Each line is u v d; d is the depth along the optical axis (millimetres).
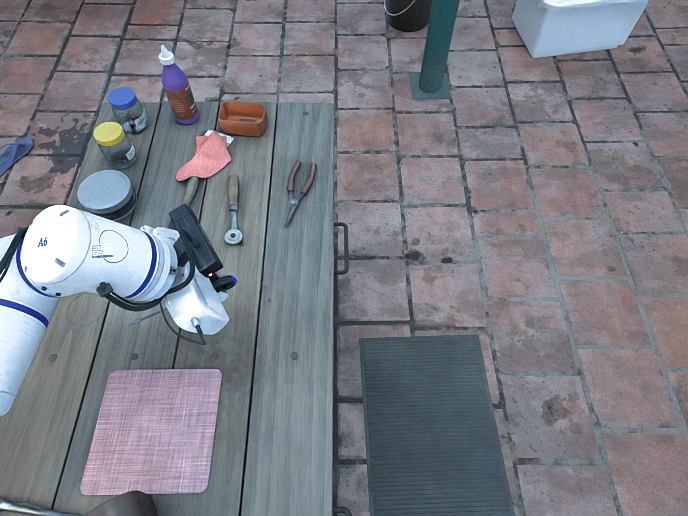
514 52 2584
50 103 2380
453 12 2084
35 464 858
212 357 954
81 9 2758
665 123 2317
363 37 2650
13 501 830
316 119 1289
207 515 817
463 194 2106
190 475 846
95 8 2765
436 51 2228
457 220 2035
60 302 1015
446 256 1946
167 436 878
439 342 1755
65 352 961
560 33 2443
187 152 1227
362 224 2025
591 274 1905
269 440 877
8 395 627
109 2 2795
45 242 614
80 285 636
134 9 2764
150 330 984
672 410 1644
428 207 2071
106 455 863
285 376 936
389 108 2377
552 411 1639
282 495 832
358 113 2357
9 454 867
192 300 744
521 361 1726
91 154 1223
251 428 887
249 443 874
